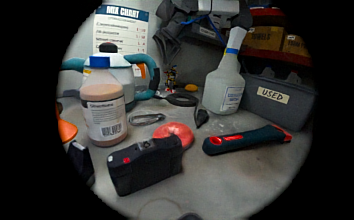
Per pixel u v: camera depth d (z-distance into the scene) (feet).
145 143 0.493
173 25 1.368
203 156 0.722
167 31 1.304
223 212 0.418
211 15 1.822
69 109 0.969
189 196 0.478
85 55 1.200
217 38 1.902
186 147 0.730
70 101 1.120
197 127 1.030
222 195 0.495
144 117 1.041
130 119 0.942
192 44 2.073
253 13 2.351
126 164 0.392
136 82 1.722
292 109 1.126
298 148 0.873
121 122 0.695
